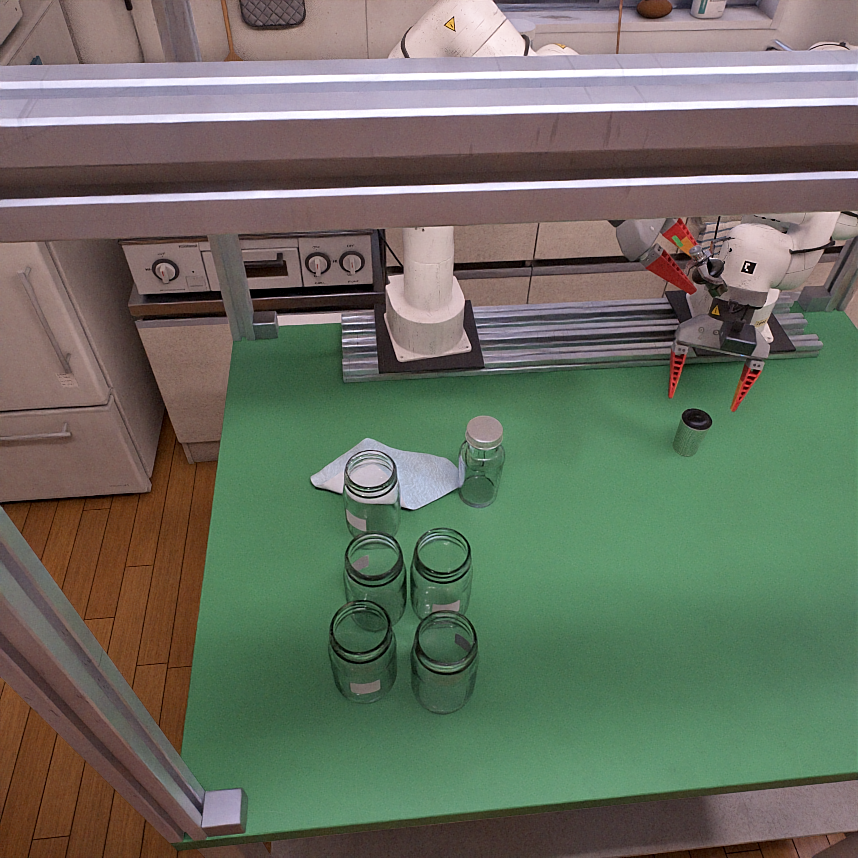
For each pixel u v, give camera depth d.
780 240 0.980
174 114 0.207
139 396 2.064
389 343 1.244
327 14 1.769
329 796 0.795
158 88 0.223
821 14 1.890
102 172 0.225
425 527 1.035
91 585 1.924
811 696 0.880
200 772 0.809
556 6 1.902
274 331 1.288
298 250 1.830
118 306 1.935
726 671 0.899
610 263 1.793
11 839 1.521
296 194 0.228
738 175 0.239
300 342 1.296
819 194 0.246
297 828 0.773
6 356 1.662
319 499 1.064
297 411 1.182
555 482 1.094
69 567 1.959
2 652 0.426
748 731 0.851
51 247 1.542
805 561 1.009
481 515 1.051
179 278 1.702
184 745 0.828
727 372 1.265
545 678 0.889
